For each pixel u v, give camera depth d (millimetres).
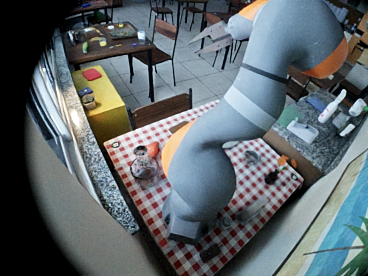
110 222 315
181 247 650
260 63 323
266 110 350
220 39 728
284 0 277
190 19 4719
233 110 362
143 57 2021
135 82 2388
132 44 1592
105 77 1271
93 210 235
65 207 135
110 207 578
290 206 1035
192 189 397
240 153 1018
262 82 331
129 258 289
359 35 4968
